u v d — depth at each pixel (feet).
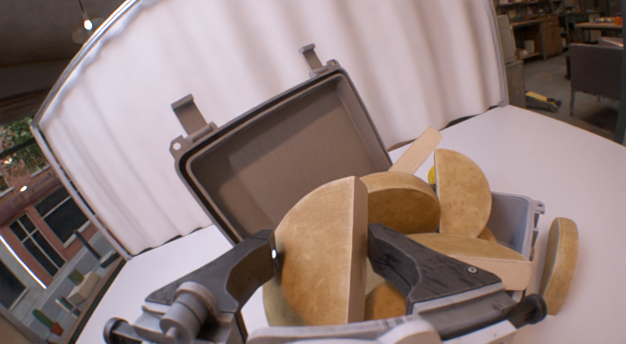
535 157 1.214
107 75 1.503
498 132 1.657
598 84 3.266
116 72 1.494
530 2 8.786
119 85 1.557
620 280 0.406
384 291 0.572
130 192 2.112
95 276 3.874
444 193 0.818
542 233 0.802
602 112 3.995
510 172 1.232
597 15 7.768
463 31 1.691
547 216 0.851
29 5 1.748
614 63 2.541
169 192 2.186
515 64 4.884
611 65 2.649
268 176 0.829
